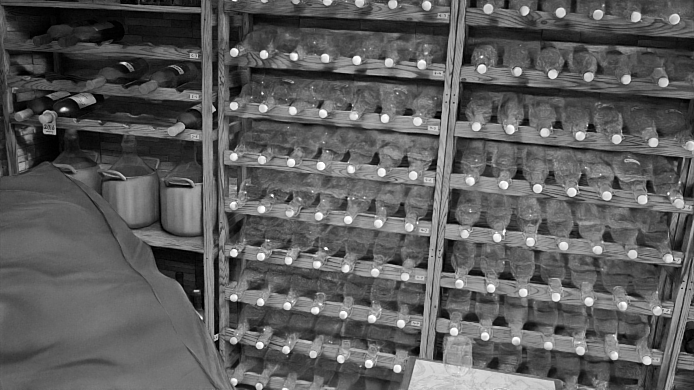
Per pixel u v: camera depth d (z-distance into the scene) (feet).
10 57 7.172
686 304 5.972
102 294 5.633
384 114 5.987
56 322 5.365
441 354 7.658
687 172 6.300
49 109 7.082
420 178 6.281
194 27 7.344
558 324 6.969
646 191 5.766
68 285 5.518
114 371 5.420
